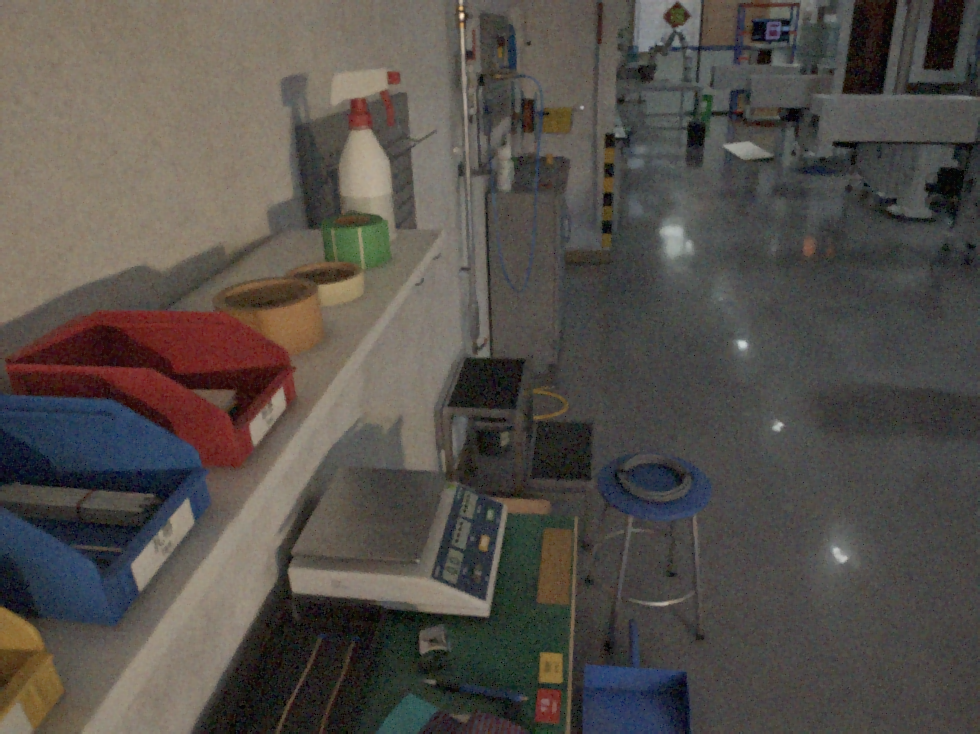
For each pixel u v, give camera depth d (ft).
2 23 1.769
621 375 11.518
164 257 2.554
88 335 1.797
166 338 1.839
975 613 6.589
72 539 1.342
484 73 8.778
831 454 9.203
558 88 15.455
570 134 15.839
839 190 23.766
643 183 25.542
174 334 1.831
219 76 2.886
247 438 1.583
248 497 1.479
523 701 2.984
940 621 6.528
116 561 1.146
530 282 10.981
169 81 2.536
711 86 29.586
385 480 3.923
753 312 13.835
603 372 11.639
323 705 2.980
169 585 1.240
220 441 1.540
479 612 3.362
